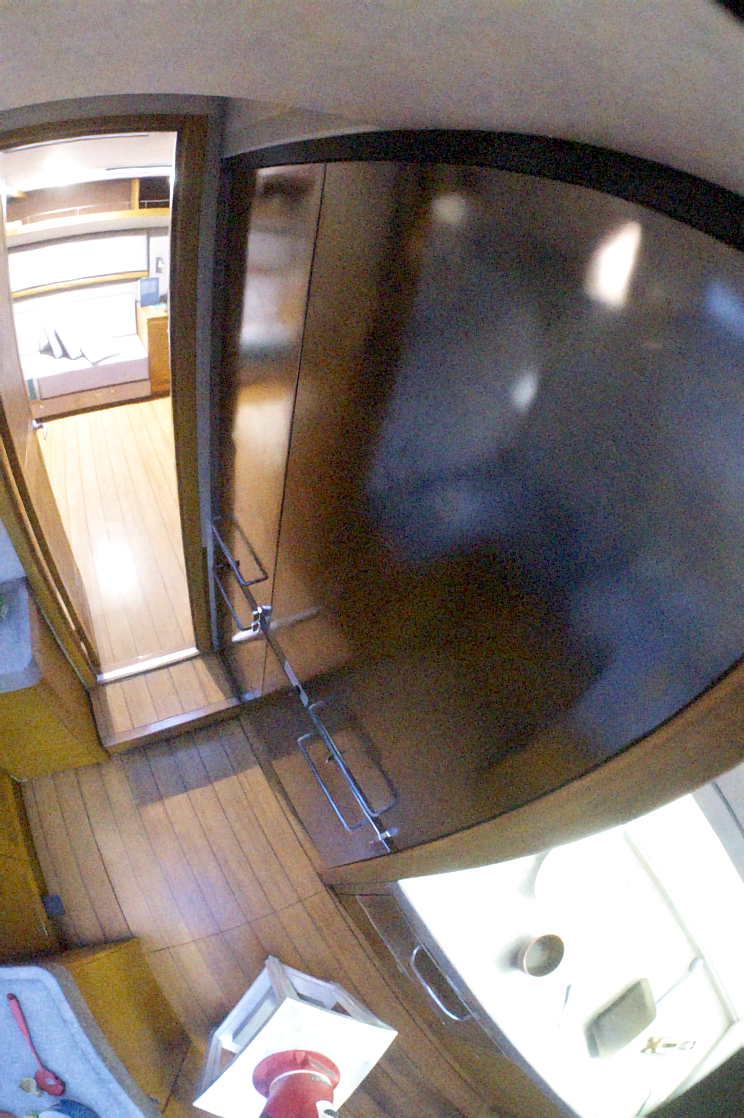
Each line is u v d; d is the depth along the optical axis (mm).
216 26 100
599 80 73
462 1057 552
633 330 198
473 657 425
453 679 462
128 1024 495
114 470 2846
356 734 748
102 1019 428
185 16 85
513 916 624
